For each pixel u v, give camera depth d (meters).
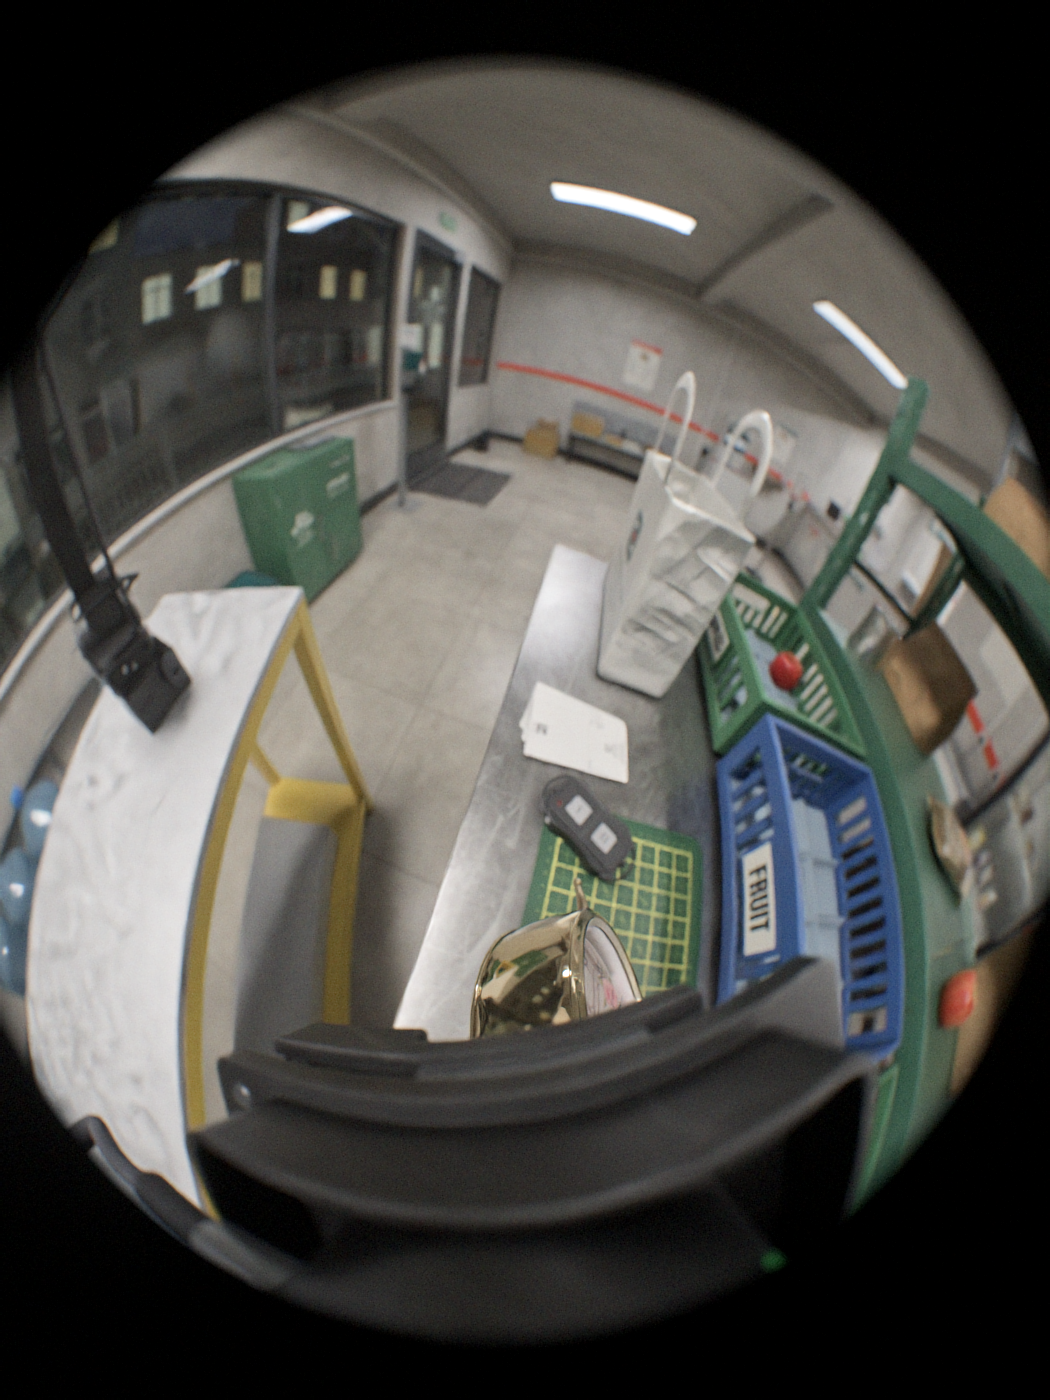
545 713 0.450
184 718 0.324
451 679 1.521
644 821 0.382
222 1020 0.575
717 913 0.318
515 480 3.248
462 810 1.179
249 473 1.105
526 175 0.844
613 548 2.613
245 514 1.226
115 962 0.137
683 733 0.475
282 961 0.596
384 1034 0.051
